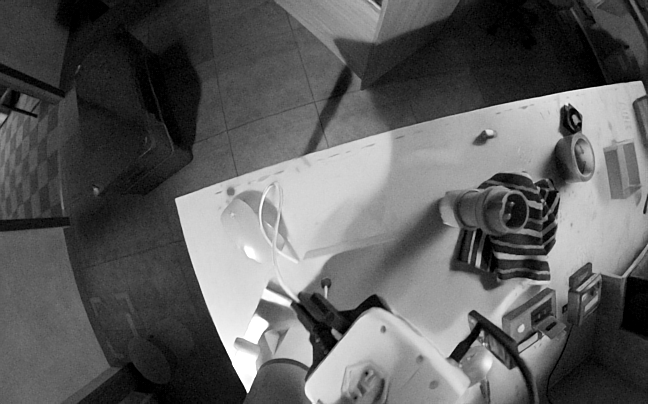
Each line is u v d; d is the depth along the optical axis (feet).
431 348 0.483
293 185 1.281
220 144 3.775
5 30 1.504
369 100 3.789
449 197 1.122
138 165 2.812
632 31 2.293
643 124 1.201
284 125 3.780
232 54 3.833
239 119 3.787
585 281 1.174
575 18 3.481
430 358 0.447
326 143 3.767
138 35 3.877
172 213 3.740
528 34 3.549
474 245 1.241
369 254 1.267
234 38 3.844
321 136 3.772
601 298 1.191
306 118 3.783
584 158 1.196
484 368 1.167
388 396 0.435
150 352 2.761
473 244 1.239
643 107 1.291
